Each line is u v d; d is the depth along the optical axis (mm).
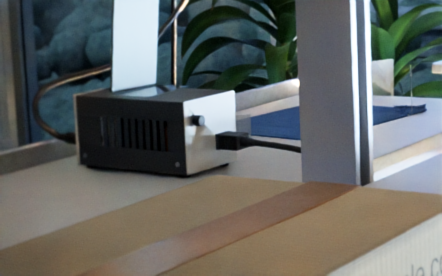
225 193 1021
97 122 1534
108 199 1382
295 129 1769
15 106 5609
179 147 1469
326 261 811
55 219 1298
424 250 906
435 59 3986
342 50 1355
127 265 815
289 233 887
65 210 1337
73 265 823
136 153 1507
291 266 802
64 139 1598
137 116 1498
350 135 1365
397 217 921
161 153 1486
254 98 2011
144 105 1489
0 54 5519
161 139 1482
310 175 1399
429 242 913
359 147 1406
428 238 911
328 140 1381
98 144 1538
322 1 1359
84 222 941
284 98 2088
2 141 5516
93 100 1532
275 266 803
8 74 5566
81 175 1518
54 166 1580
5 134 5567
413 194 992
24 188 1456
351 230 889
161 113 1477
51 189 1445
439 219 928
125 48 1529
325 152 1385
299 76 1388
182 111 1459
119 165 1524
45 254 853
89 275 796
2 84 5537
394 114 1866
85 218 1298
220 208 969
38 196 1410
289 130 1763
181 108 1459
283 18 3872
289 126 1796
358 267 818
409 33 3892
